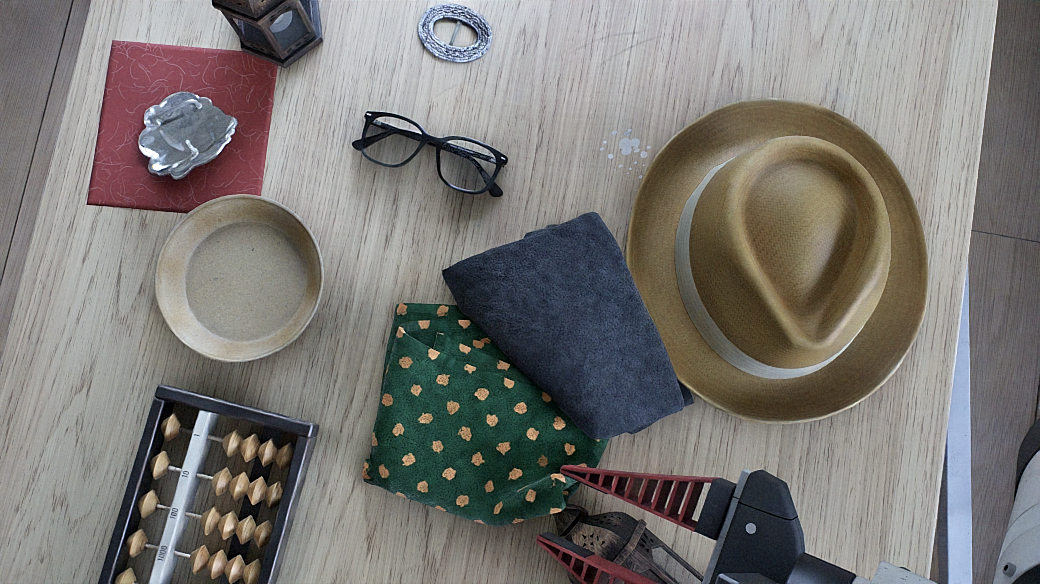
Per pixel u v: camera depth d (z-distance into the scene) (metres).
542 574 0.873
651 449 0.888
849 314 0.791
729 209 0.803
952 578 1.397
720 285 0.825
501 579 0.872
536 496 0.825
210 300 0.903
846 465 0.885
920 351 0.899
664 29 0.942
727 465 0.886
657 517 0.879
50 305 0.907
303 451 0.856
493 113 0.931
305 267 0.906
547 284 0.858
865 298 0.796
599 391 0.846
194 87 0.935
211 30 0.943
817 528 0.878
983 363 1.647
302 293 0.903
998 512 1.613
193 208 0.919
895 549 0.875
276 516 0.849
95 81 0.936
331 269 0.911
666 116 0.930
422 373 0.858
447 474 0.851
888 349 0.892
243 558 0.871
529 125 0.929
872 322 0.902
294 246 0.909
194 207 0.919
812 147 0.820
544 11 0.945
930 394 0.894
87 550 0.876
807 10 0.945
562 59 0.938
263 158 0.925
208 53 0.940
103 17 0.945
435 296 0.907
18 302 0.907
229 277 0.906
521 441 0.865
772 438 0.889
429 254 0.913
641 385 0.860
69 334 0.903
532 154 0.926
